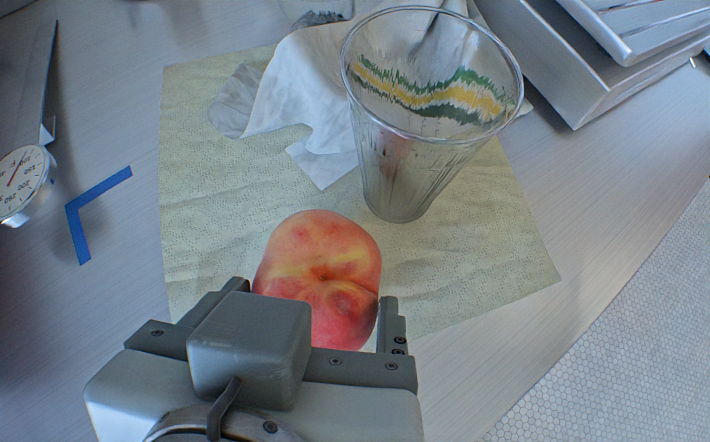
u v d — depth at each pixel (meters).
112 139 0.235
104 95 0.243
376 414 0.099
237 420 0.073
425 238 0.301
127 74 0.259
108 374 0.074
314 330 0.180
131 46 0.270
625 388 1.269
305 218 0.203
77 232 0.198
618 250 0.364
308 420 0.089
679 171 0.453
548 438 1.107
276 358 0.085
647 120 0.472
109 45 0.260
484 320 0.291
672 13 0.417
